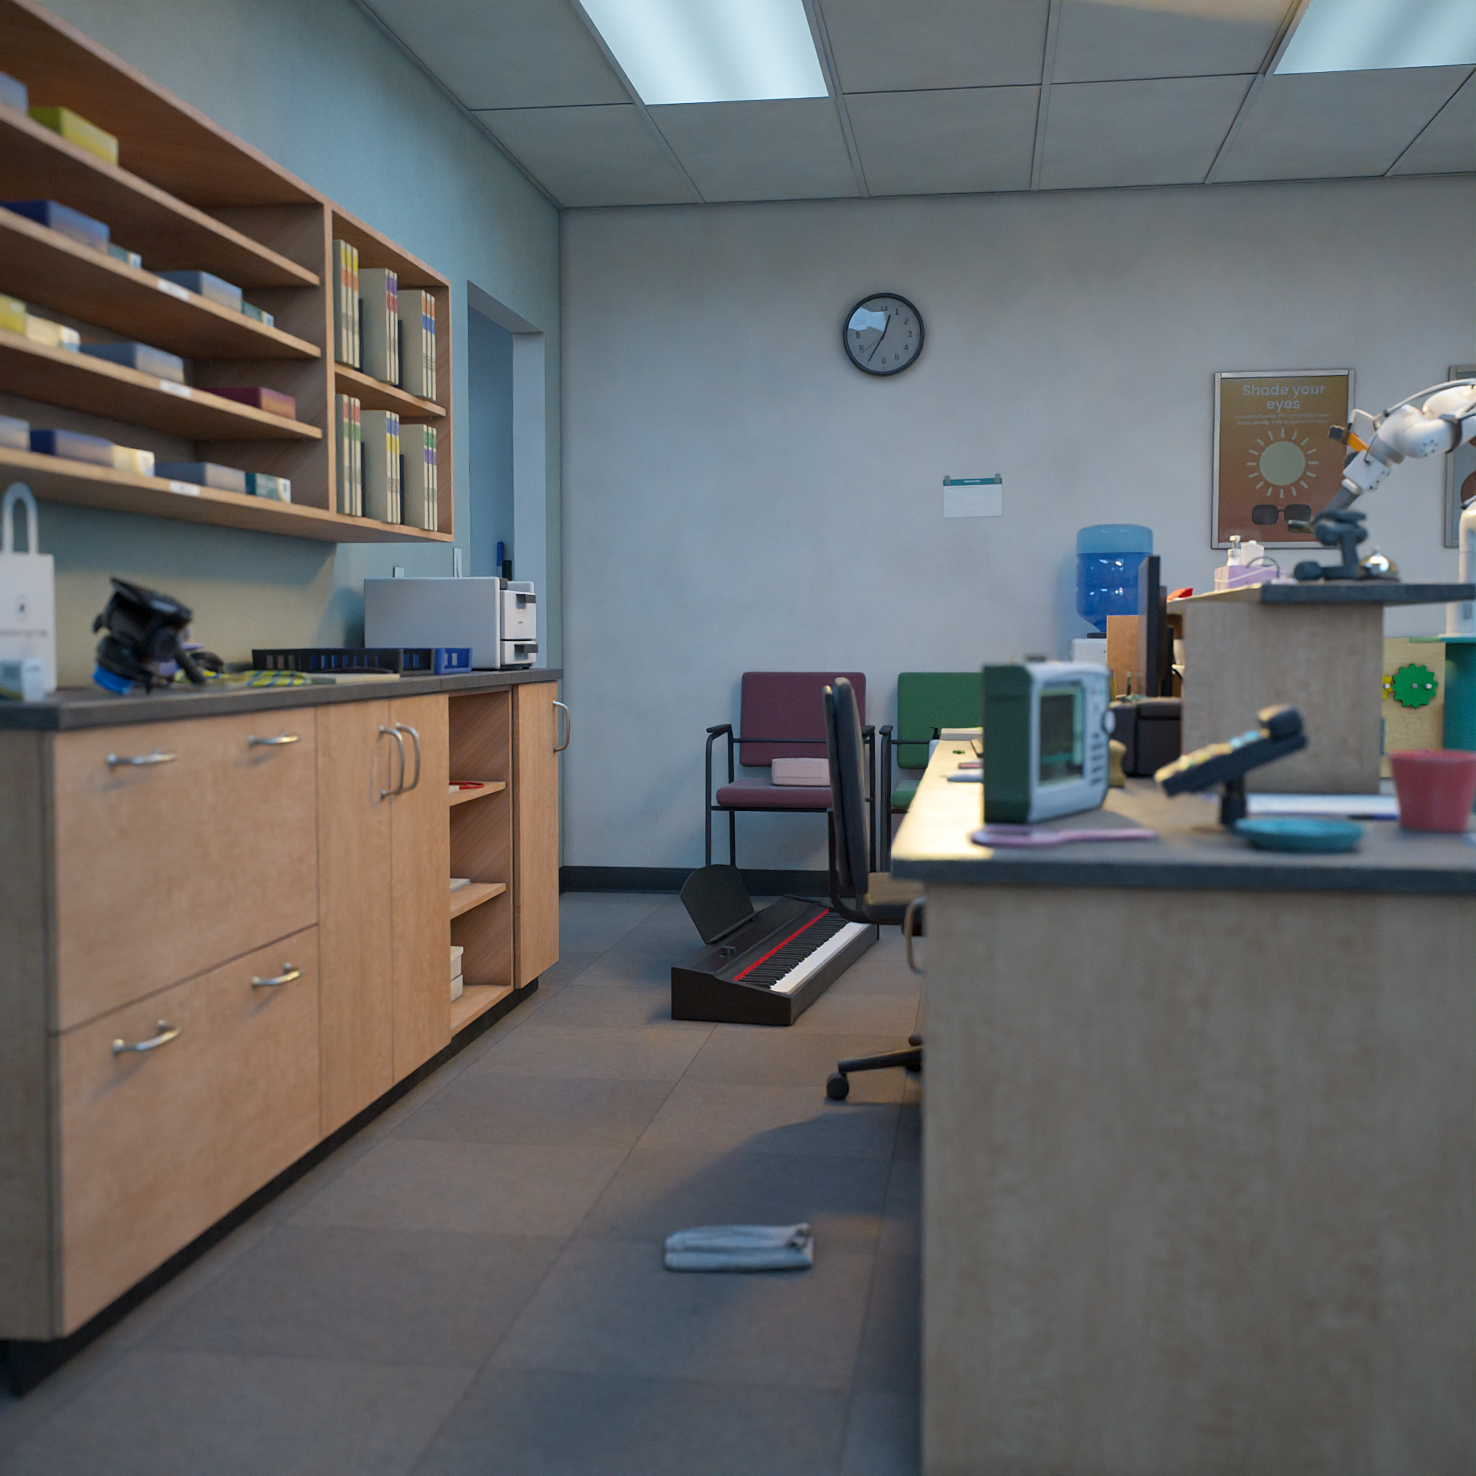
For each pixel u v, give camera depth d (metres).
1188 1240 1.937
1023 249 6.284
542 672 4.530
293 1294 2.589
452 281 5.216
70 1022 2.231
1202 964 1.918
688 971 4.405
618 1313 2.512
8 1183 2.227
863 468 6.410
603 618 6.582
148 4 3.330
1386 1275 1.908
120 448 2.783
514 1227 2.876
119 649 2.519
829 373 6.409
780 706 6.390
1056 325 6.282
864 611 6.438
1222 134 5.571
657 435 6.514
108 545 3.184
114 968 2.341
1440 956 1.881
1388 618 6.173
